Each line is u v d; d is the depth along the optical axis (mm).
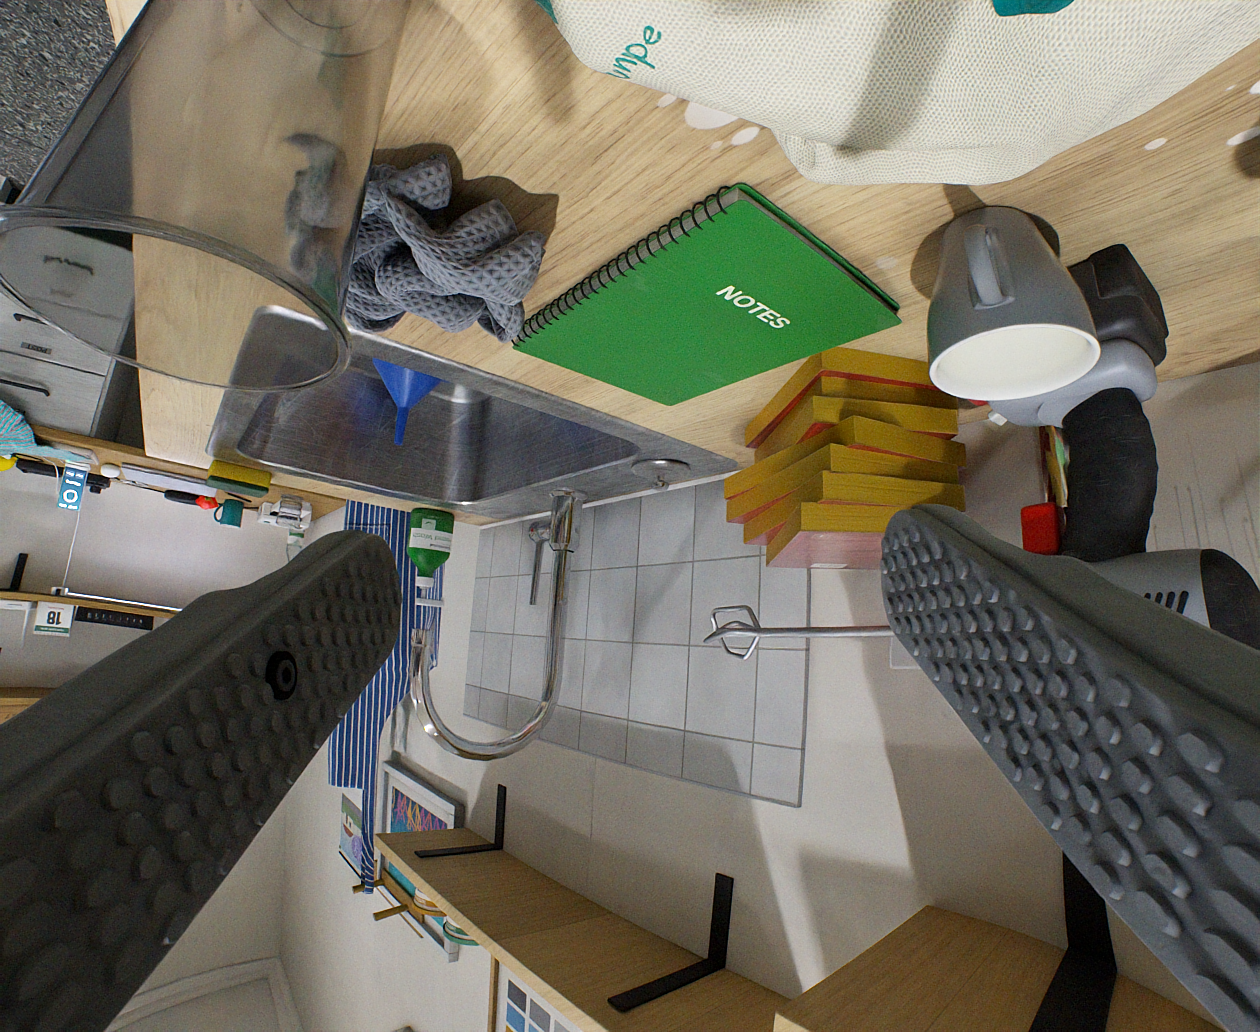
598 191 276
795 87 165
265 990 1830
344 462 884
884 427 389
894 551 105
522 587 1023
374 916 1079
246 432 776
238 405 580
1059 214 243
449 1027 955
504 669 1018
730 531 703
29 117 1205
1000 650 68
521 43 193
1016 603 65
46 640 1699
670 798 692
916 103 164
